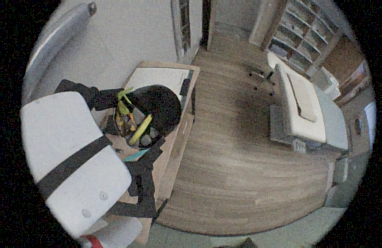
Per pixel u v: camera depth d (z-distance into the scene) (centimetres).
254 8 173.8
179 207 78.8
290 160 98.3
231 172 96.1
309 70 161.5
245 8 185.4
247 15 205.3
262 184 88.7
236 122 118.9
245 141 109.9
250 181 91.2
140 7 28.8
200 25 96.2
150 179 7.7
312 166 89.9
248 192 85.8
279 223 58.2
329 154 92.7
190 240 46.9
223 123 117.9
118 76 38.9
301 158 97.9
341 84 71.9
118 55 33.9
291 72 70.7
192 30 85.0
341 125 49.6
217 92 134.8
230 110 124.9
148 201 6.1
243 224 67.3
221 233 63.2
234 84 141.9
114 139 32.4
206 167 98.1
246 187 88.5
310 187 74.6
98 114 32.3
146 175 7.7
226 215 74.8
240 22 236.9
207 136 111.4
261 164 98.7
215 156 103.0
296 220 51.4
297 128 48.1
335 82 57.6
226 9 208.6
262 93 138.5
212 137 111.1
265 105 130.3
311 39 103.8
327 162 86.5
